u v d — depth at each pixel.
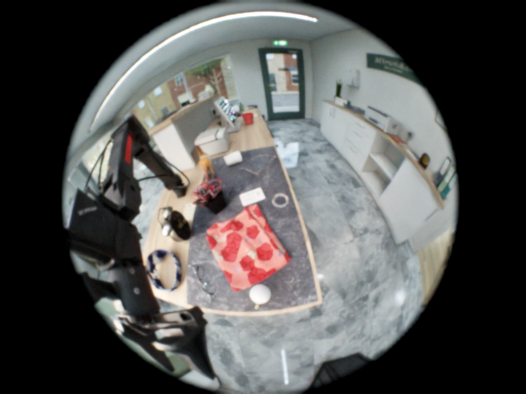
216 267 0.321
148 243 0.385
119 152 0.102
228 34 0.722
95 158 0.990
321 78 1.668
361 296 0.575
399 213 0.674
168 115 0.470
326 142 2.006
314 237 1.037
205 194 0.365
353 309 0.524
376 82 0.558
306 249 0.324
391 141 0.624
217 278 0.299
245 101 2.491
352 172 1.461
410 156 0.444
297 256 0.316
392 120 0.544
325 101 1.505
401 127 0.571
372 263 0.727
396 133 0.644
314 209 1.214
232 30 0.605
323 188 1.361
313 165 1.628
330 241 0.981
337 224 1.066
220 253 0.336
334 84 1.419
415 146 0.455
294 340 0.477
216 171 0.601
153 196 1.761
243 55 1.459
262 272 0.291
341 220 1.082
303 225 0.373
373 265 0.711
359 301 0.551
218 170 0.604
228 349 0.440
